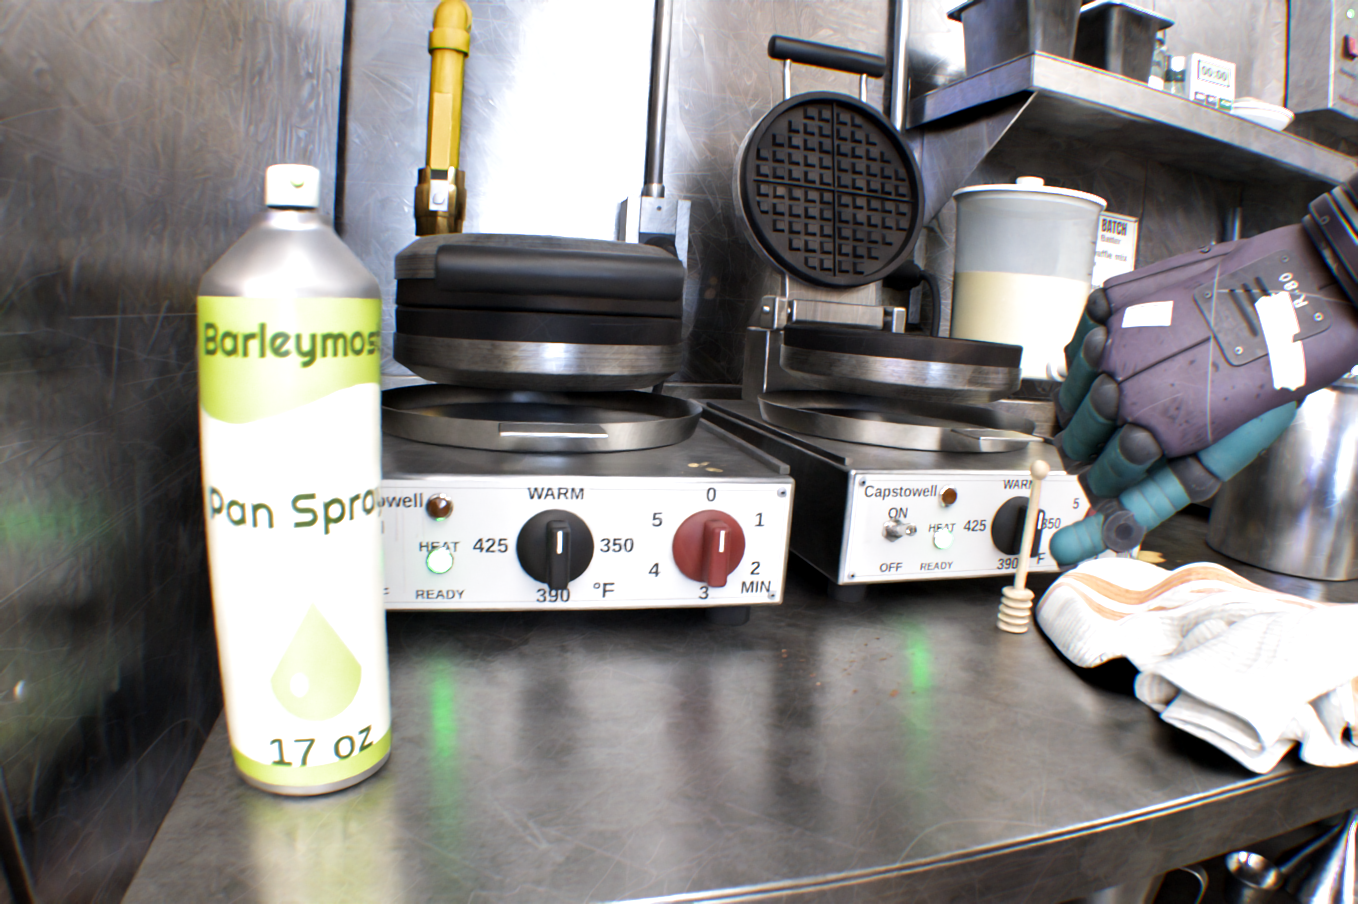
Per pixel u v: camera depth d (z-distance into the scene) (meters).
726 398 0.946
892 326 0.797
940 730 0.363
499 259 0.401
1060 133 1.010
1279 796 0.322
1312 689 0.321
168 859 0.234
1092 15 0.811
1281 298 0.239
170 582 0.372
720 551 0.423
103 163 0.278
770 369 0.783
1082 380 0.302
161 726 0.350
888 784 0.317
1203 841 0.313
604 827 0.281
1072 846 0.288
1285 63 1.104
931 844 0.277
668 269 0.421
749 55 0.912
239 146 0.460
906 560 0.516
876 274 0.791
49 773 0.239
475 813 0.283
